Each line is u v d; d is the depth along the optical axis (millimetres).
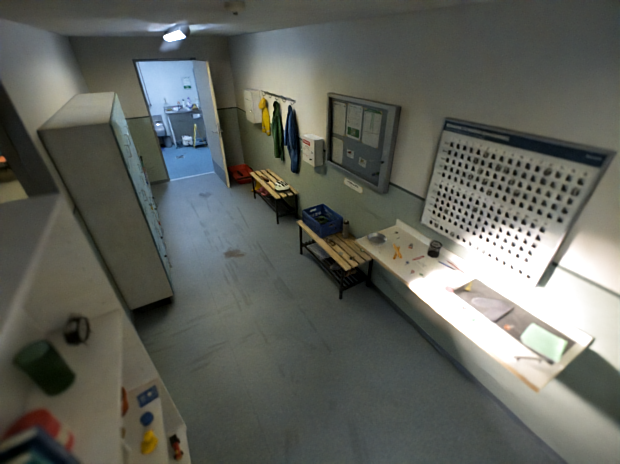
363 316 2707
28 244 709
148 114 4875
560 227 1362
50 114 2170
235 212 4464
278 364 2308
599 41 1118
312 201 3737
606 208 1233
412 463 1748
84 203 2094
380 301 2863
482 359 2029
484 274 1815
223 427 1929
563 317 1497
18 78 1767
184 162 6481
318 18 2122
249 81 4553
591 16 1118
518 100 1409
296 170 3828
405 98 1998
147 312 2786
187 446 1767
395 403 2043
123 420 1387
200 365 2311
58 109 2423
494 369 1963
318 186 3479
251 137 5236
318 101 2971
